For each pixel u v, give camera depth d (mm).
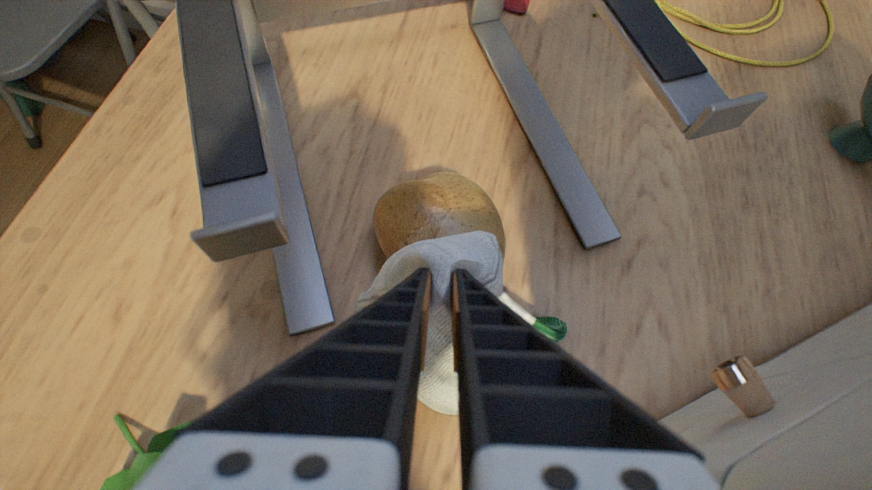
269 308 279
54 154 1194
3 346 261
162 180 315
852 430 110
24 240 290
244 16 320
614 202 327
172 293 280
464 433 82
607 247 311
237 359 265
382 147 337
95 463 238
